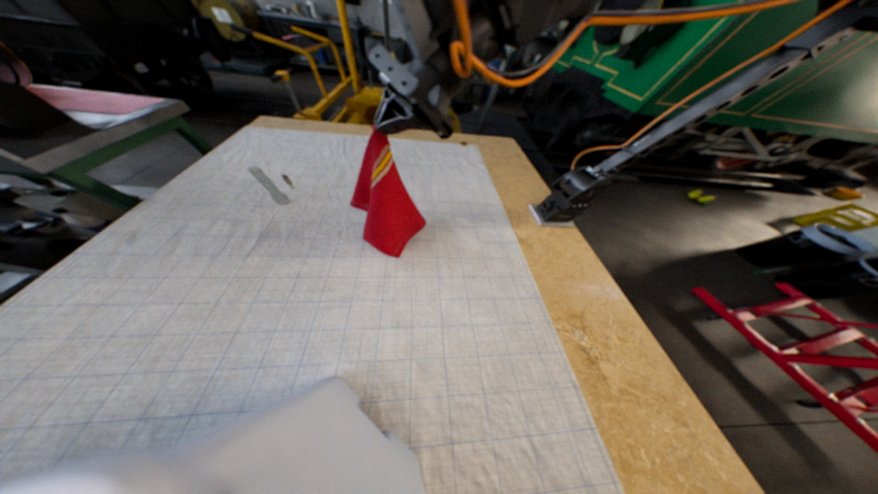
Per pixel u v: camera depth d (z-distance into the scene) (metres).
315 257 0.456
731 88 0.315
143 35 1.783
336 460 0.156
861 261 1.347
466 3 0.164
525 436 0.299
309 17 3.297
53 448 0.245
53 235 1.032
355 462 0.171
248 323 0.356
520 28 0.179
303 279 0.420
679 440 0.316
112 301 0.355
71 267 0.385
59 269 0.380
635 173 2.906
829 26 0.256
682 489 0.282
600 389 0.350
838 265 1.425
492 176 0.770
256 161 0.667
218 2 2.941
